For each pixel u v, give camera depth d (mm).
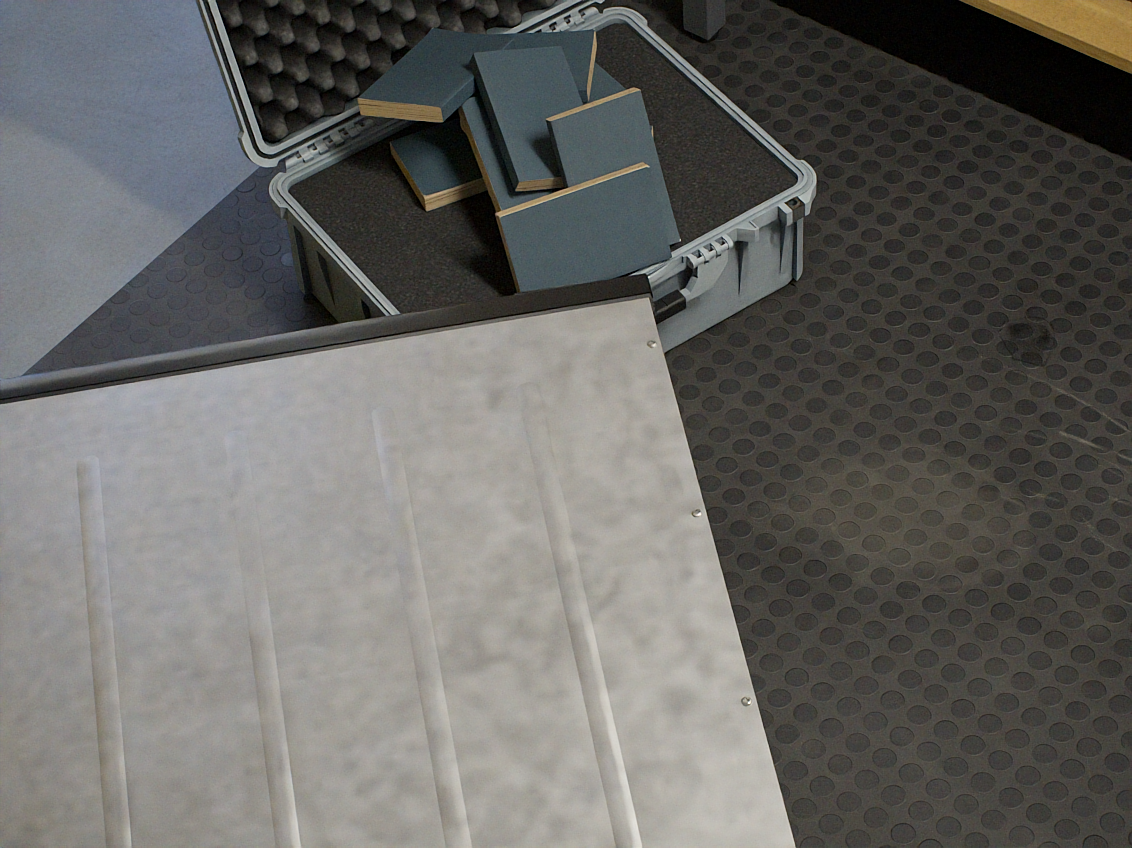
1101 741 3020
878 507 3244
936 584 3168
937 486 3259
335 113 3443
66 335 3491
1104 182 3565
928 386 3359
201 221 3608
